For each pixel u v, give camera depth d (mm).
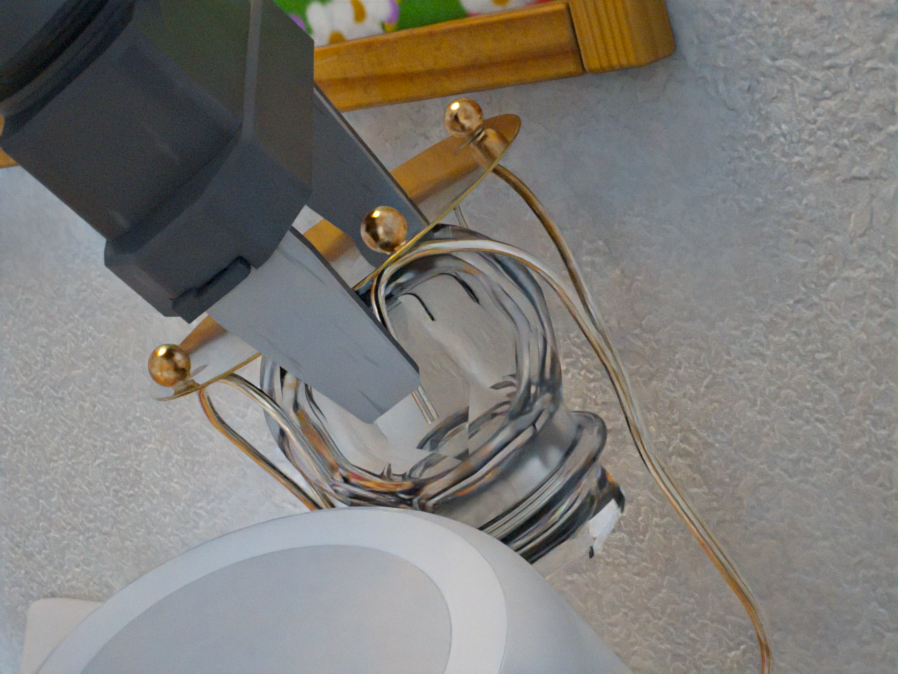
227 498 888
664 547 713
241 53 532
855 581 657
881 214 602
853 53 589
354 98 710
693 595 711
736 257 646
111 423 933
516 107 690
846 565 657
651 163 657
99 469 954
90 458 957
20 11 475
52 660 444
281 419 577
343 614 425
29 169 503
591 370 708
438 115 718
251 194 496
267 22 556
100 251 892
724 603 701
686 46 631
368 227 537
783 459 661
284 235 501
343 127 594
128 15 492
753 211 635
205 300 501
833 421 641
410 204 605
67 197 508
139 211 509
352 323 524
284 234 501
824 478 651
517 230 710
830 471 649
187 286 502
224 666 423
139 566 959
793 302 636
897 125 587
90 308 913
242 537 461
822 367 637
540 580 427
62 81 497
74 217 898
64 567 1009
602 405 710
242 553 456
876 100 589
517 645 400
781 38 605
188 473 903
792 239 628
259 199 497
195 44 510
